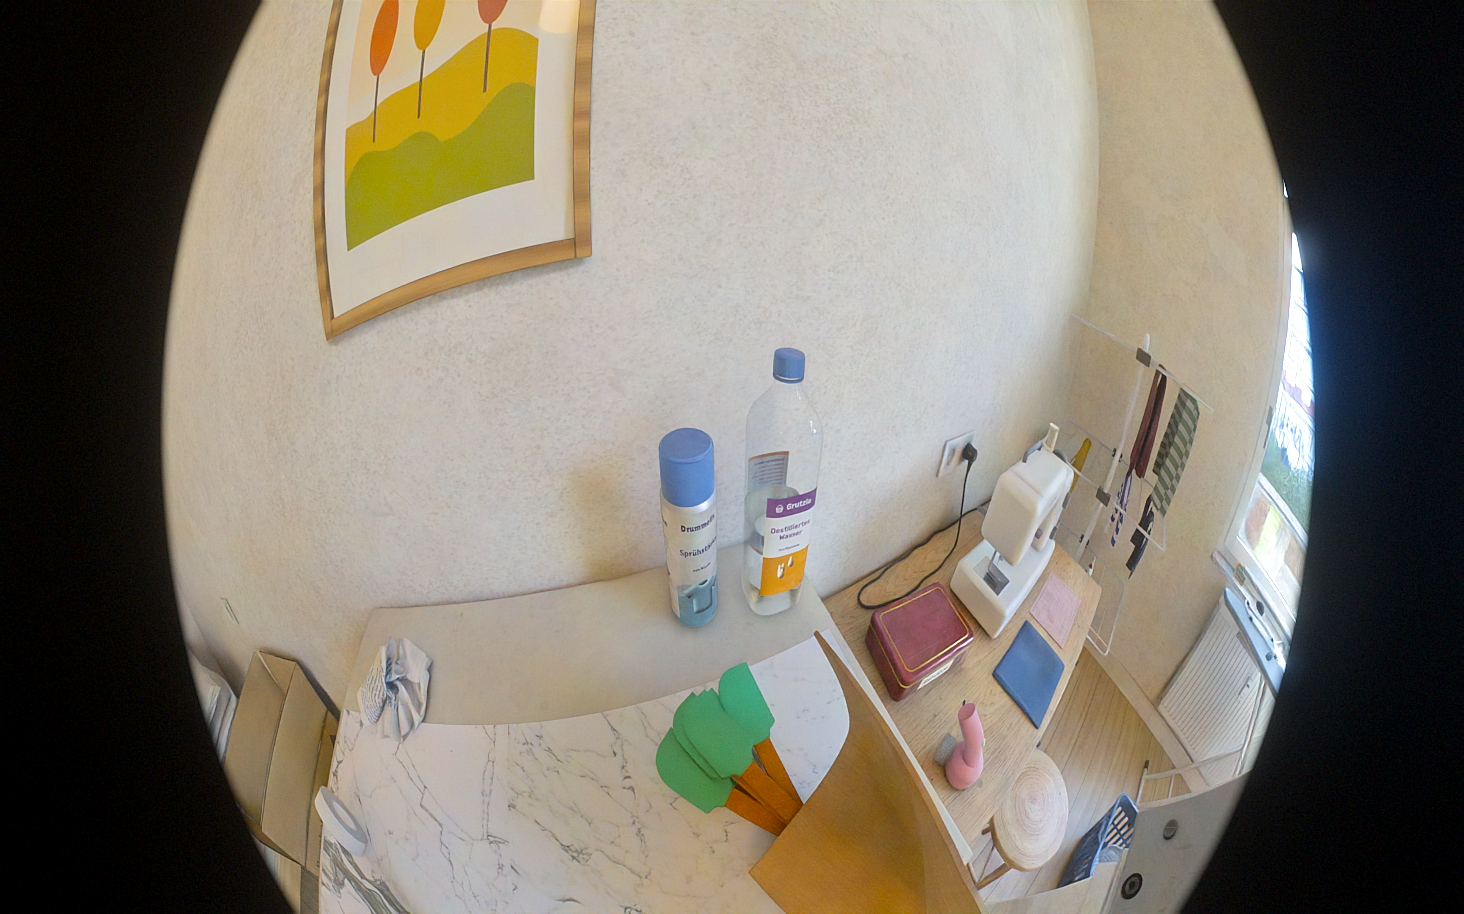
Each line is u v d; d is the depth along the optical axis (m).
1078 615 0.526
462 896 0.101
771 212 0.385
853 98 0.361
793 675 0.360
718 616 0.426
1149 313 0.674
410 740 0.193
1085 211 0.780
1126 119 0.502
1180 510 0.530
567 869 0.170
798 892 0.164
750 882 0.187
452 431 0.317
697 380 0.428
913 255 0.491
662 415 0.426
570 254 0.304
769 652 0.386
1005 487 0.531
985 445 0.836
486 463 0.349
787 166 0.370
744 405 0.467
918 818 0.117
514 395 0.340
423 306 0.257
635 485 0.444
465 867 0.126
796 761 0.280
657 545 0.493
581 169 0.278
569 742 0.272
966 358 0.647
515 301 0.308
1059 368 1.020
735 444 0.483
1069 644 0.478
